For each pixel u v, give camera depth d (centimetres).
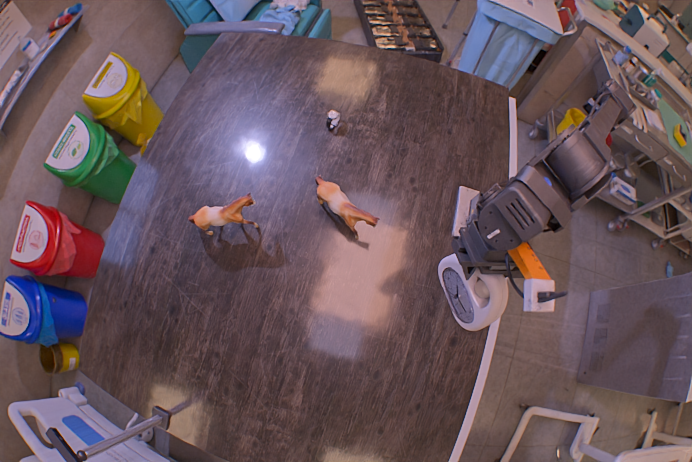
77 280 144.7
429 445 65.8
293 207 82.8
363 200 83.6
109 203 159.3
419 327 74.7
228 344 72.6
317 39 101.6
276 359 72.0
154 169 86.0
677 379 59.4
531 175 25.3
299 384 70.4
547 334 141.7
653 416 110.1
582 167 23.4
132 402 65.9
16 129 79.2
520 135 175.6
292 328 74.3
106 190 137.6
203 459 120.7
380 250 79.9
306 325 74.5
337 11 206.7
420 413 68.5
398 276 78.2
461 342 73.6
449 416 68.1
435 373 71.4
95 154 115.6
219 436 65.3
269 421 67.3
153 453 74.2
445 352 72.9
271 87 94.4
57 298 113.4
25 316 86.3
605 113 31.2
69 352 122.3
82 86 117.8
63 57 92.6
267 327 74.2
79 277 134.5
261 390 69.6
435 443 65.9
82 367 67.2
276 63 97.8
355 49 100.0
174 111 92.4
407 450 65.5
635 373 88.5
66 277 144.3
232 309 75.1
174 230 80.6
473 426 128.9
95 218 156.4
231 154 87.2
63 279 141.4
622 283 149.0
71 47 94.7
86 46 105.6
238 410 67.8
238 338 73.1
